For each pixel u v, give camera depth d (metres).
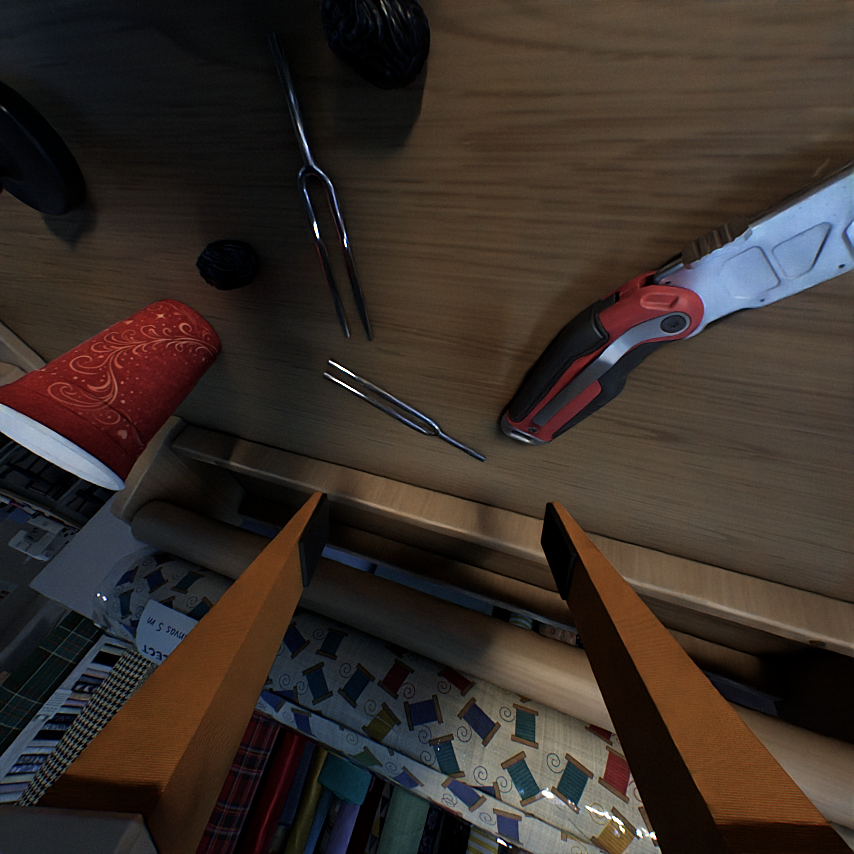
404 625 0.286
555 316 0.168
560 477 0.254
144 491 0.377
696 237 0.128
